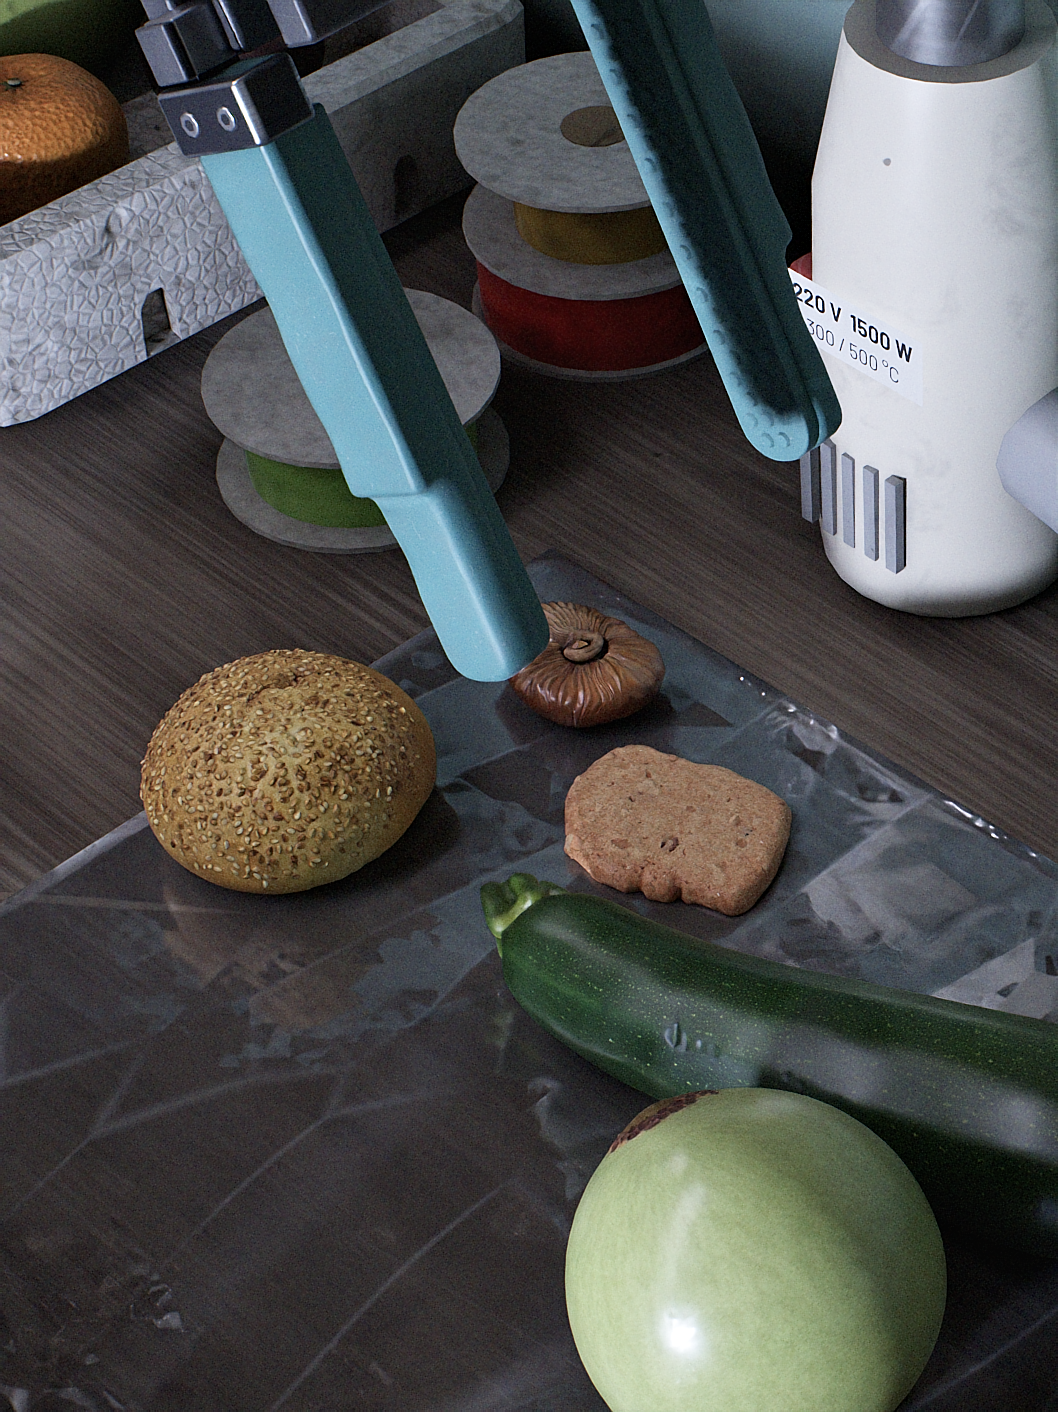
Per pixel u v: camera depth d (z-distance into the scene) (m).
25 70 1.036
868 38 0.860
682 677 0.930
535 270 1.010
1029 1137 0.750
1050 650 0.942
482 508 0.570
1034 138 0.862
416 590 0.955
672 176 0.614
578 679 0.906
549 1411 0.752
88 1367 0.758
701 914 0.865
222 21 0.541
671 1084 0.796
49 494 0.982
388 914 0.862
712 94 0.608
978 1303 0.776
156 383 1.022
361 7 0.537
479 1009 0.839
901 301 0.880
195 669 0.928
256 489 0.981
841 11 1.015
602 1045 0.804
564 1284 0.778
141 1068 0.823
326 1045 0.829
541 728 0.914
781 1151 0.703
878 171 0.862
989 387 0.897
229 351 0.981
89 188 0.999
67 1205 0.791
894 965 0.853
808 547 0.972
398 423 0.557
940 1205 0.767
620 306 1.013
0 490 0.983
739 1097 0.719
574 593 0.955
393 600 0.951
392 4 1.103
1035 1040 0.765
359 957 0.851
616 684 0.905
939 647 0.942
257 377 0.972
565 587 0.957
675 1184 0.698
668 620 0.948
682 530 0.977
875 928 0.862
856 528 0.937
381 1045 0.830
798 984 0.791
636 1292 0.695
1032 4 0.874
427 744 0.883
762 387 0.629
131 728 0.911
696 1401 0.695
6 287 0.973
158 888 0.867
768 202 0.619
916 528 0.926
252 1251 0.783
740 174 0.613
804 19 1.029
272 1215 0.791
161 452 0.997
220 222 1.024
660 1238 0.694
